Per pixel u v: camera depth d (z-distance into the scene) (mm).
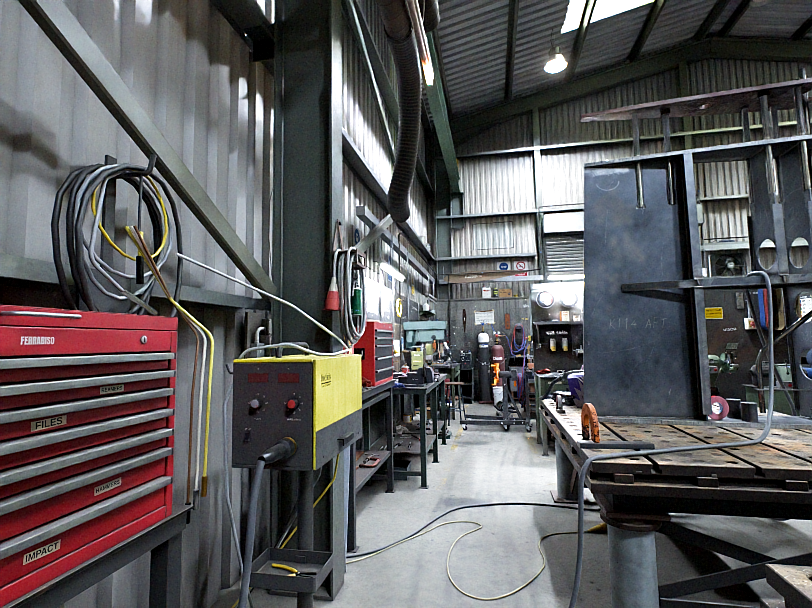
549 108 10384
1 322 707
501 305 10004
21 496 721
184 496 2116
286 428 1466
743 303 5451
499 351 9400
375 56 5590
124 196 1838
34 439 734
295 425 1461
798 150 2700
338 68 2686
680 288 2847
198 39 2336
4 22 1427
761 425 2580
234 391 1515
